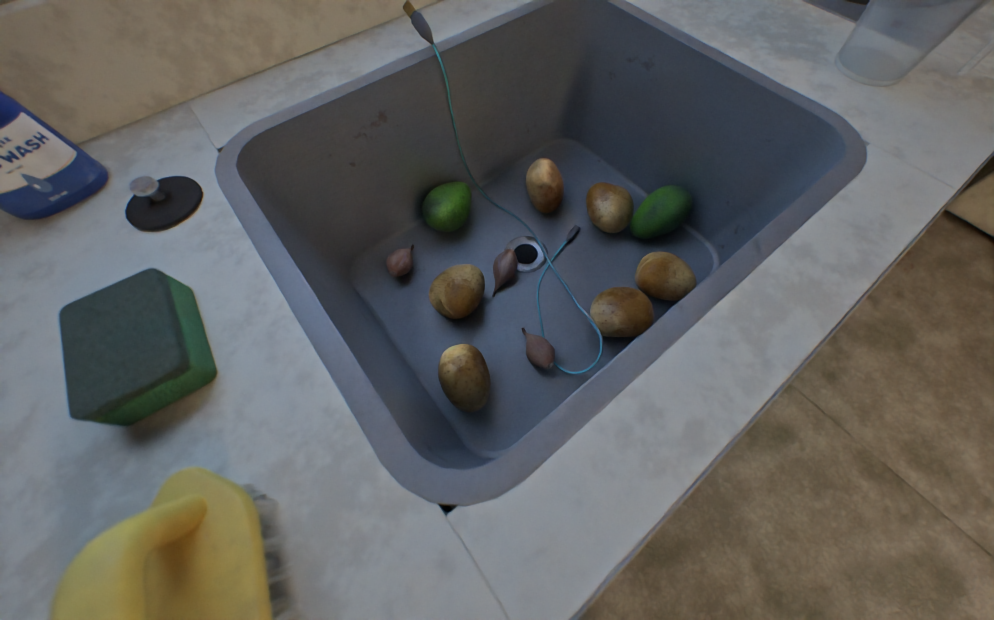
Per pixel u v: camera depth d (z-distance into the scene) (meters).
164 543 0.167
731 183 0.482
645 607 0.897
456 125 0.511
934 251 1.369
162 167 0.345
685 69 0.447
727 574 0.925
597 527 0.210
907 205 0.317
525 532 0.209
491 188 0.620
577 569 0.201
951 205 1.384
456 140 0.528
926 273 1.325
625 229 0.578
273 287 0.284
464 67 0.459
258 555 0.178
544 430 0.233
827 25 0.448
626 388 0.246
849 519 0.978
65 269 0.293
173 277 0.289
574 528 0.210
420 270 0.546
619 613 0.892
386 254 0.560
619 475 0.222
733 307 0.273
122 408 0.221
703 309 0.271
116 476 0.224
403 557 0.204
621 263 0.549
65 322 0.236
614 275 0.540
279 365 0.255
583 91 0.589
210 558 0.175
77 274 0.291
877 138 0.356
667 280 0.472
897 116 0.370
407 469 0.223
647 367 0.253
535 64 0.527
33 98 0.322
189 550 0.176
